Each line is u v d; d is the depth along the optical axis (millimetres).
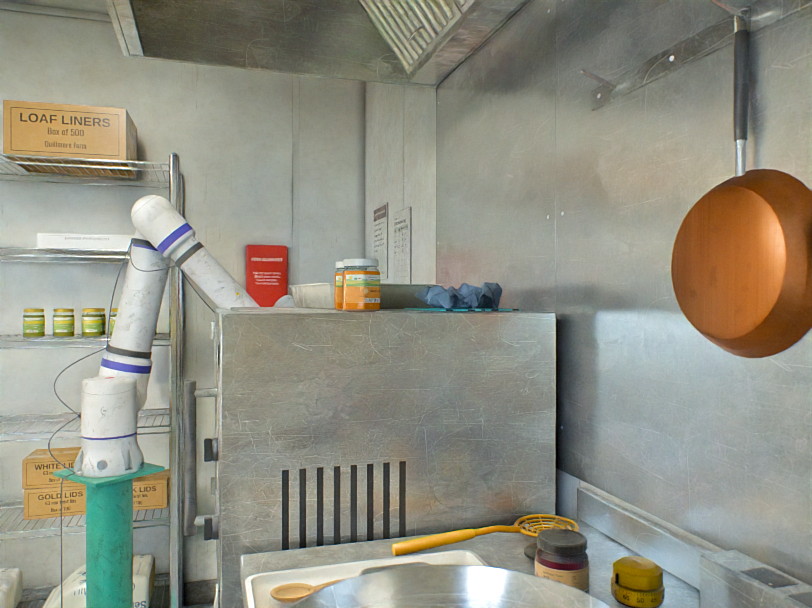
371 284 1217
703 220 905
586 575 864
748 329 832
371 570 662
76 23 2706
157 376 2807
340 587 612
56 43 2685
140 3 1839
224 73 2878
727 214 863
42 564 2683
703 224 905
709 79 961
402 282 2455
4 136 2313
